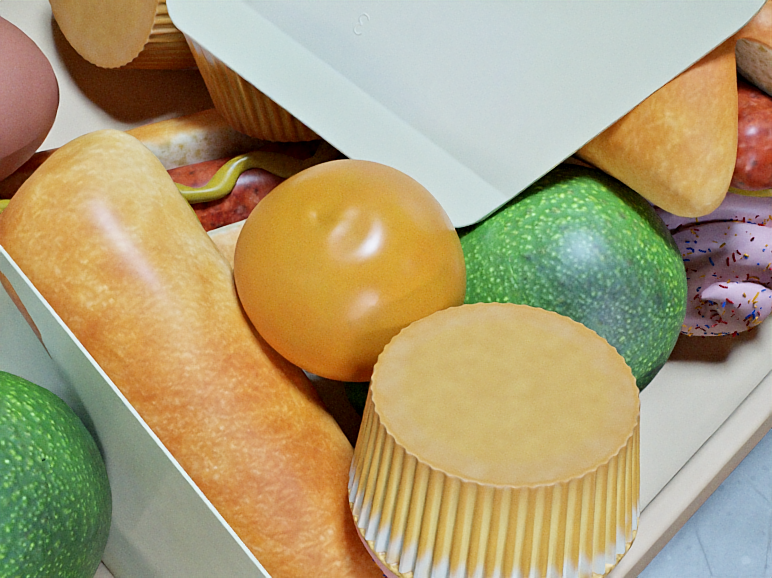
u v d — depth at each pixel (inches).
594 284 13.00
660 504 12.72
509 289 13.15
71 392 13.33
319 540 12.87
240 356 12.89
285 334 12.54
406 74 13.48
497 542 11.33
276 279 12.35
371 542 12.10
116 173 12.90
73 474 12.25
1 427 11.85
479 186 13.36
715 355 16.16
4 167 14.77
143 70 17.69
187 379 12.68
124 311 12.68
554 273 13.01
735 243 14.38
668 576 15.48
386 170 12.64
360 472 12.16
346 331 12.28
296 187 12.56
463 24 13.12
